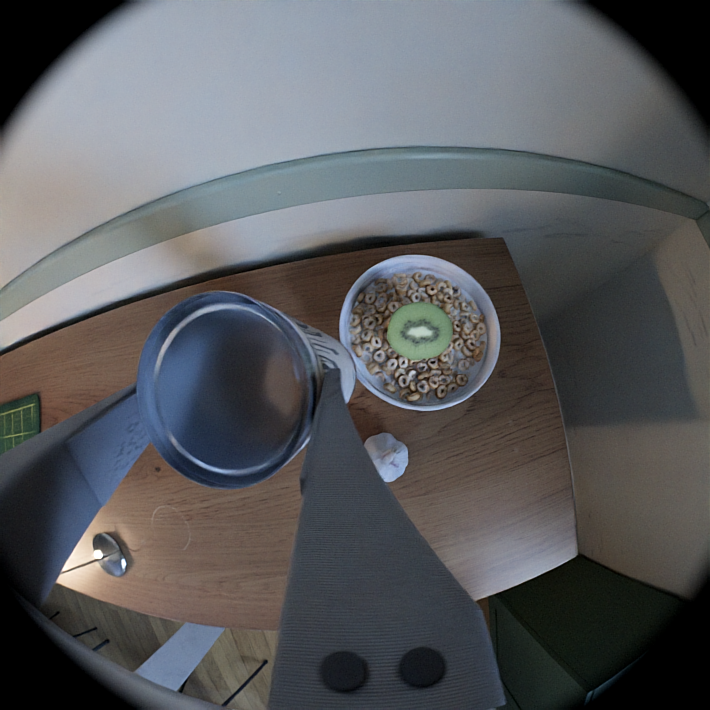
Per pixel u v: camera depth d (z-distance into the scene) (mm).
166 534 280
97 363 339
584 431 873
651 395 557
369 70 161
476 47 137
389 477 272
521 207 354
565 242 457
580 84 150
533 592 715
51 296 302
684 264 391
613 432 720
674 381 472
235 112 176
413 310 250
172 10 74
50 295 299
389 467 268
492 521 286
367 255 373
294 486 301
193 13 83
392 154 240
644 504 546
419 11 110
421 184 280
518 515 286
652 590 385
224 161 222
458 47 139
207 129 183
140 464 303
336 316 351
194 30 96
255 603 260
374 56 149
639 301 570
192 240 316
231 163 227
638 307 578
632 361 627
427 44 138
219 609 254
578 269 584
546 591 688
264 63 140
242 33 111
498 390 326
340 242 392
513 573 265
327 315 352
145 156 184
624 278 610
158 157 191
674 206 289
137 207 236
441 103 196
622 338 660
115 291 360
